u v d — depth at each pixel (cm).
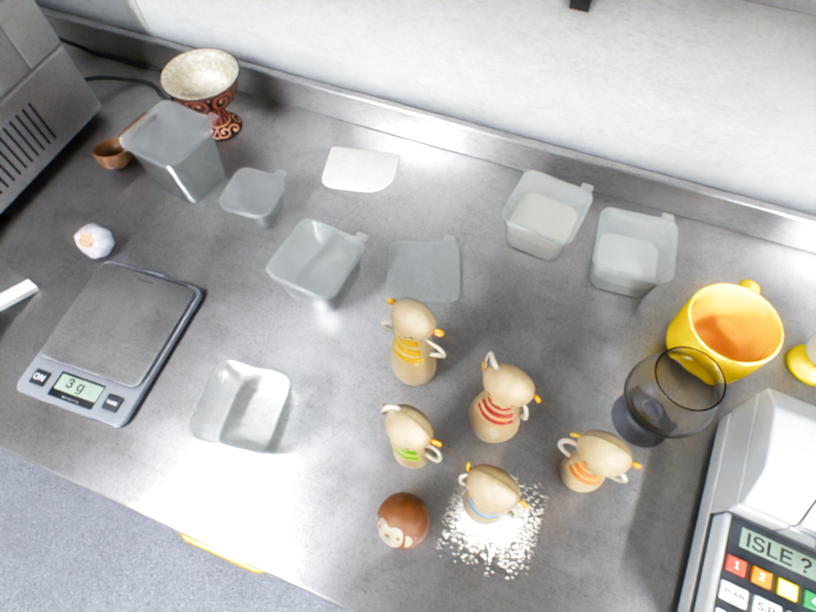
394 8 76.5
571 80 75.5
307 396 71.7
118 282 78.2
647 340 75.1
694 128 74.5
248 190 88.6
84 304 76.5
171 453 68.4
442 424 69.7
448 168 90.4
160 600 140.1
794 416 55.3
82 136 94.9
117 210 87.0
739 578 53.9
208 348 75.2
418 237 83.8
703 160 78.2
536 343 75.0
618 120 78.0
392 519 58.7
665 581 60.9
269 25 87.5
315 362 74.0
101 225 85.6
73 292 79.8
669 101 72.6
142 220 85.9
